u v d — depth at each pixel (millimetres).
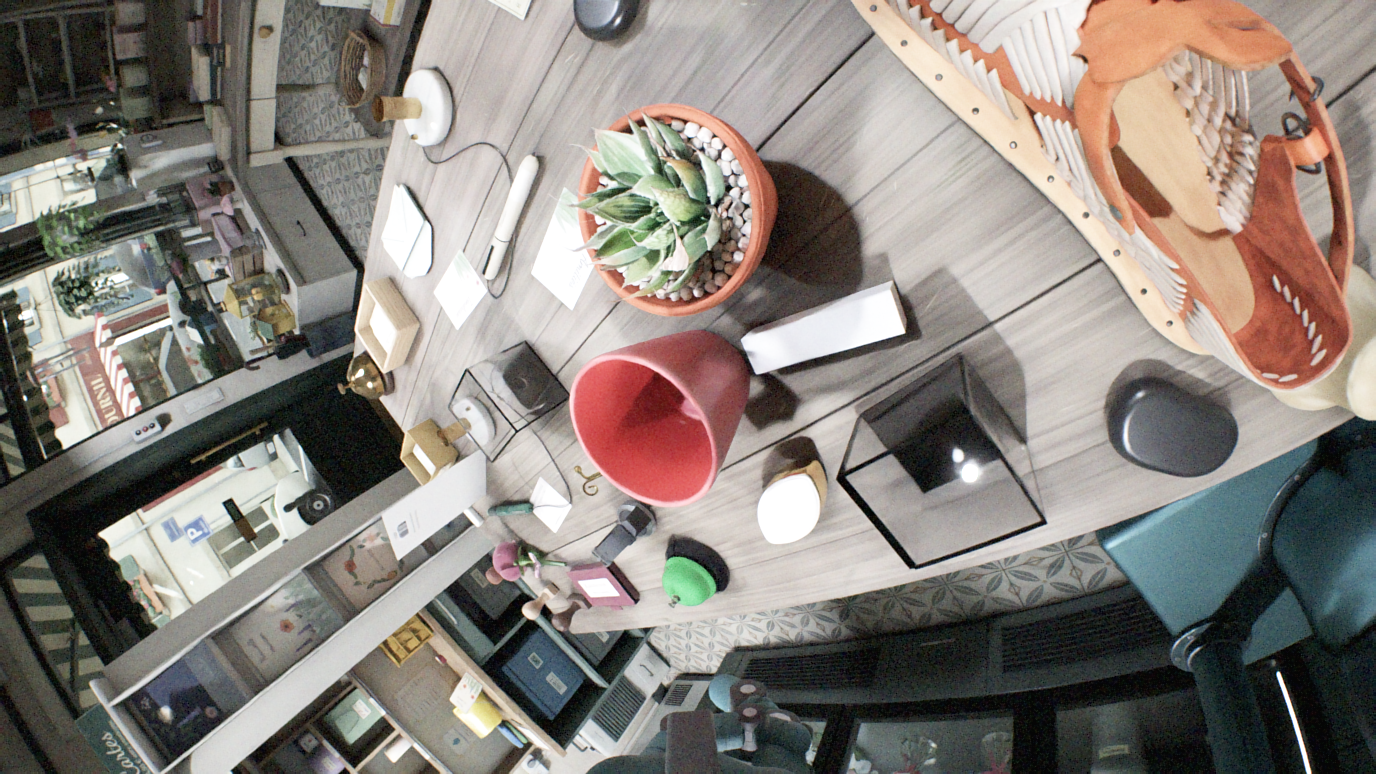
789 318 264
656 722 2256
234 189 2085
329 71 1766
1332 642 117
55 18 1256
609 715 2208
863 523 314
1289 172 61
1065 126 108
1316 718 279
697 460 302
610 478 297
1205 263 123
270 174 2201
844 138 207
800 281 260
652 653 2546
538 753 2168
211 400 1969
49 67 1480
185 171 2001
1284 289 90
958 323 219
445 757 1877
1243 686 195
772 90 213
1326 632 123
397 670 1967
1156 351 162
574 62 263
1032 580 1099
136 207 2011
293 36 1803
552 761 2184
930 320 227
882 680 1312
